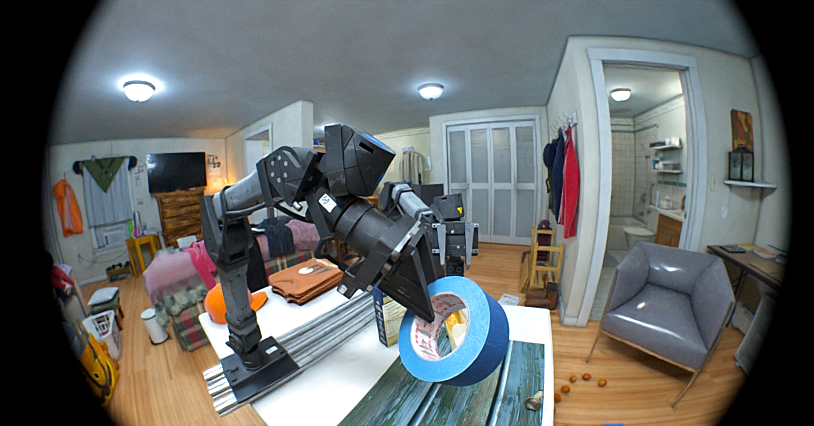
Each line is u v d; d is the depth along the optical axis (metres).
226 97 1.737
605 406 0.615
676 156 1.626
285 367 0.414
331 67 1.662
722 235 0.677
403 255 0.224
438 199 0.552
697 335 0.427
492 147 3.332
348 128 0.222
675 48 0.701
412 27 1.200
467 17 1.081
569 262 1.532
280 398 0.343
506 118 3.123
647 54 0.833
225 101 1.826
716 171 0.688
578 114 1.268
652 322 0.664
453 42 1.394
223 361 0.373
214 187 3.075
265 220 2.049
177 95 1.293
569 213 1.409
